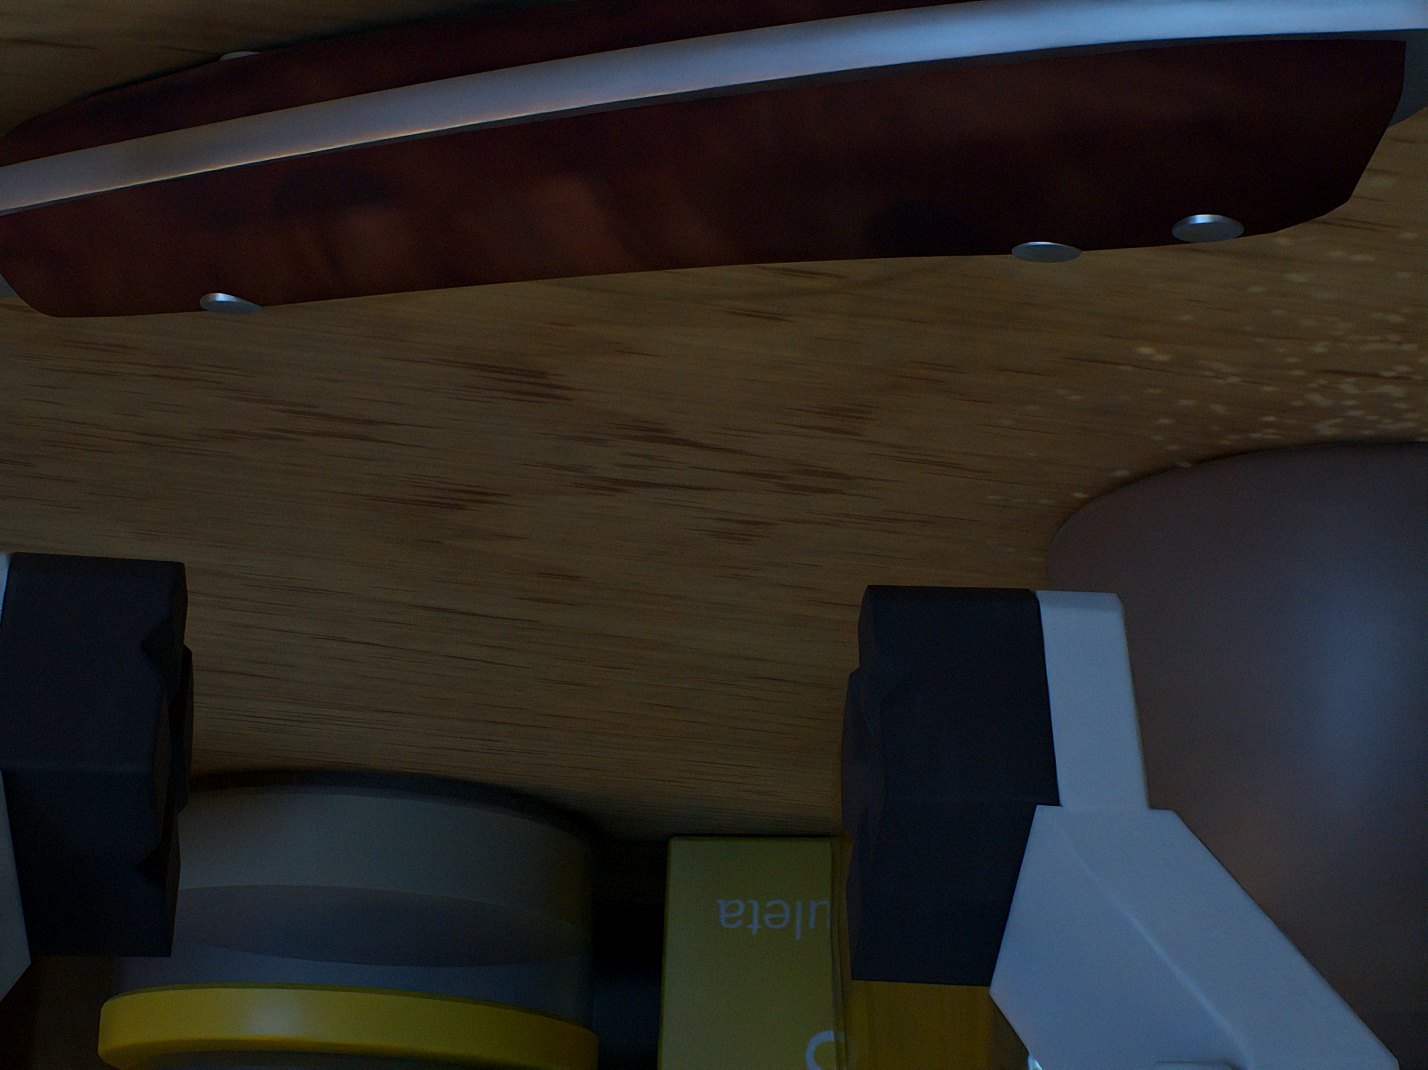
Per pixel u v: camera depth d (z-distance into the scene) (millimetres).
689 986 480
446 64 208
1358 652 293
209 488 329
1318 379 283
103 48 228
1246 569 299
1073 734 177
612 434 306
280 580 361
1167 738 304
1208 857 171
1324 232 250
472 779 457
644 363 287
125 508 337
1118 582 311
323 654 392
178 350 289
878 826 176
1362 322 269
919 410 296
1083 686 179
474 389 296
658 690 402
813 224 200
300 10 221
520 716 419
